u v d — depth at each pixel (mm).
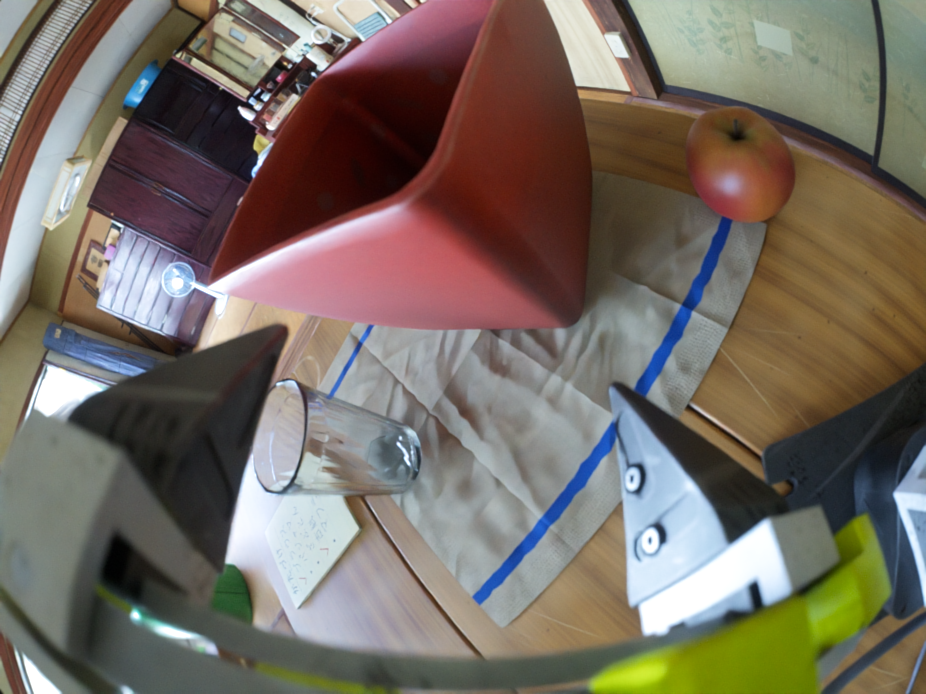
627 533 80
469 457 250
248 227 213
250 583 1590
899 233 104
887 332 109
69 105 1154
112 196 2120
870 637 50
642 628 149
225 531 58
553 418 225
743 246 180
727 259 185
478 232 101
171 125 2207
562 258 160
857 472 99
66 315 2502
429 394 288
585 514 193
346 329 384
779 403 148
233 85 1617
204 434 51
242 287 178
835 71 388
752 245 177
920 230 89
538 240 130
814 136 662
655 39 825
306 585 300
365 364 346
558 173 154
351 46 1701
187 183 2597
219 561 53
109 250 2443
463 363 278
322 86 241
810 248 152
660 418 87
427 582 235
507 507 222
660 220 219
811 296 148
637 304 214
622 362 210
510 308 171
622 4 751
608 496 189
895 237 107
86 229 2348
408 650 221
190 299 3248
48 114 499
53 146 1271
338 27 1678
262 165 215
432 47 202
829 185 145
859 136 484
